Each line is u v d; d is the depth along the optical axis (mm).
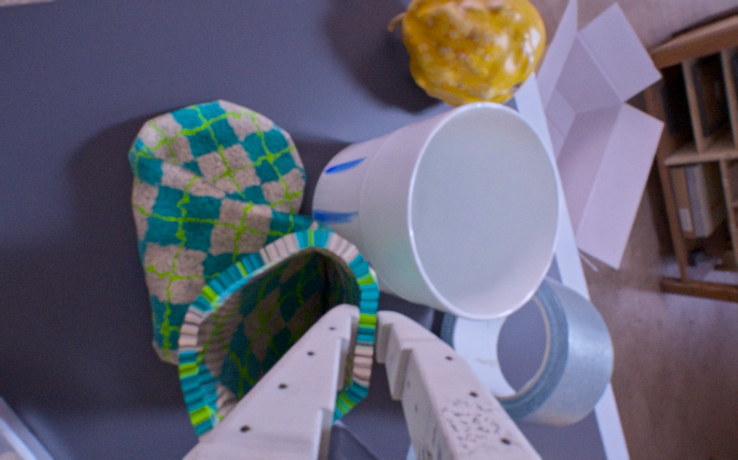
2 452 132
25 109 144
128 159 160
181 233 145
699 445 2226
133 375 162
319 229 153
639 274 1855
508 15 185
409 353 81
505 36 187
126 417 161
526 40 189
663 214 1973
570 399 185
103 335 157
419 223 222
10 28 141
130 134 161
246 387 114
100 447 157
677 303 2064
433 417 65
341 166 175
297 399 63
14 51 142
